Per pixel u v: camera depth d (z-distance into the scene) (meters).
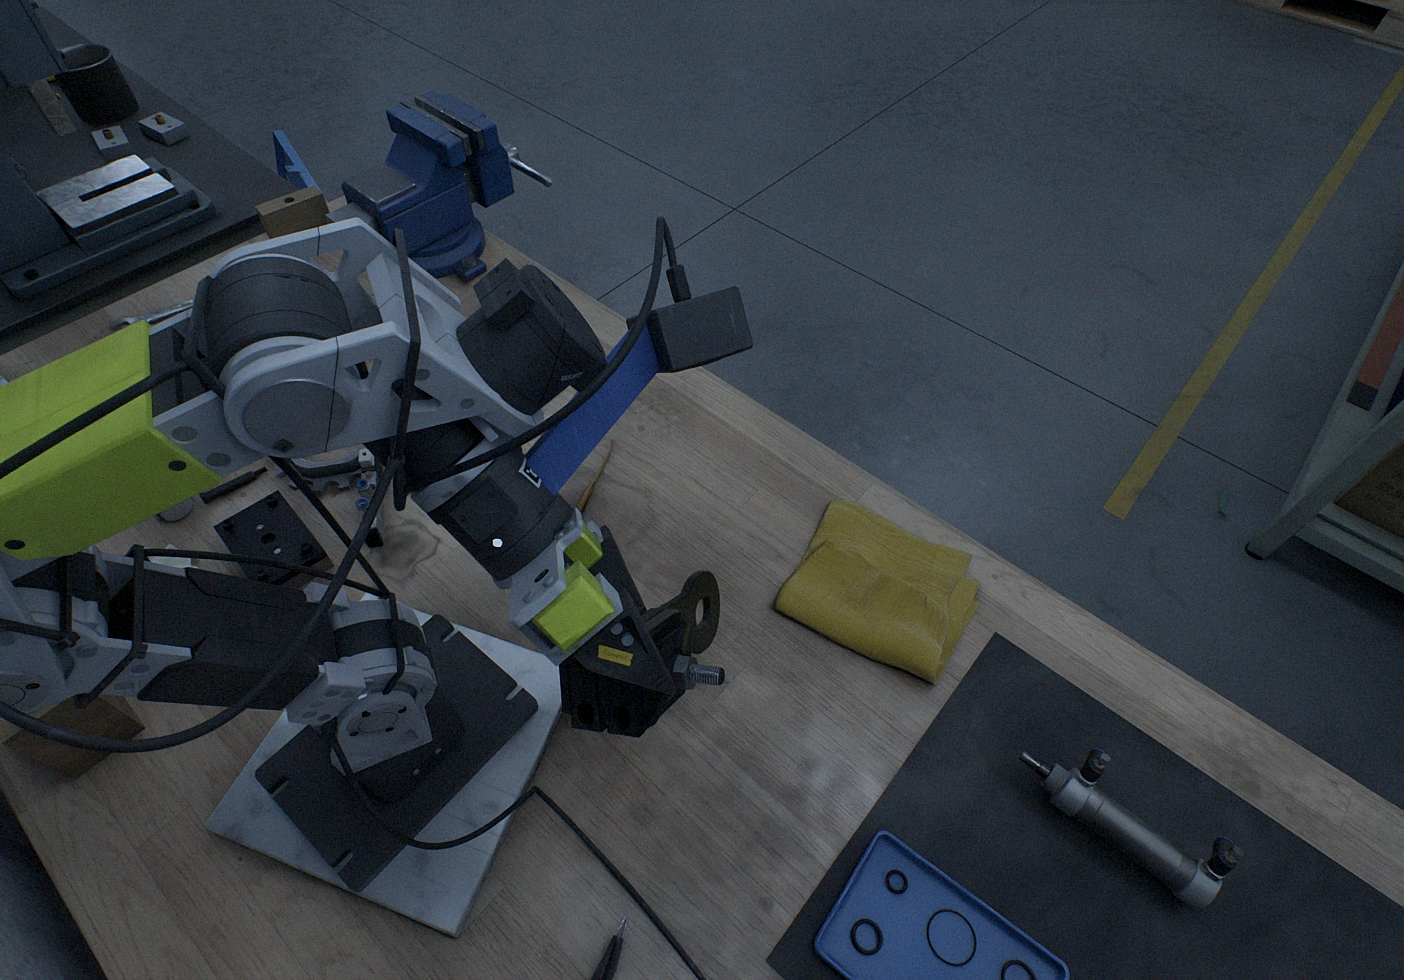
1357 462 1.469
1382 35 3.425
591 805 0.599
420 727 0.523
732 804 0.602
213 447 0.300
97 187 1.047
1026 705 0.653
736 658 0.678
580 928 0.547
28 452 0.261
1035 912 0.557
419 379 0.305
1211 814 0.601
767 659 0.678
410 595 0.709
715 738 0.633
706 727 0.639
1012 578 0.734
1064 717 0.647
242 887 0.559
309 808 0.571
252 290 0.295
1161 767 0.623
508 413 0.349
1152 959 0.540
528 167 1.025
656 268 0.353
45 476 0.276
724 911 0.556
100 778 0.603
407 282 0.311
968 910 0.554
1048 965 0.534
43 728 0.255
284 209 0.989
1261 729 0.647
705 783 0.611
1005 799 0.605
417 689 0.506
